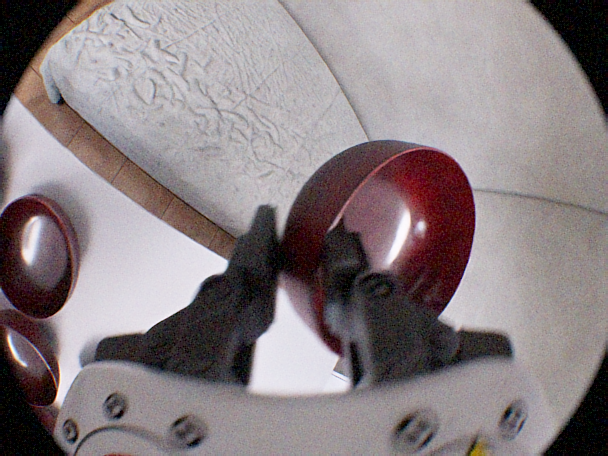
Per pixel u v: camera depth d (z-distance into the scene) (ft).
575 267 1.818
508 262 3.043
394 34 2.160
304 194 0.296
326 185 0.268
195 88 1.676
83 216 0.524
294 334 1.546
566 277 1.942
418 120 3.510
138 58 1.122
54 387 0.251
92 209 0.553
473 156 3.446
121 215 0.656
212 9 1.440
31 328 0.235
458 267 0.407
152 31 1.095
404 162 0.398
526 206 3.137
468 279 3.464
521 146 2.438
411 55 2.375
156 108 1.459
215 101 1.898
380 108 3.708
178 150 1.740
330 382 2.561
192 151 1.847
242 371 0.177
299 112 2.817
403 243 0.520
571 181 1.889
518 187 3.208
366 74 3.128
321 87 3.076
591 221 1.650
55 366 0.280
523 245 2.930
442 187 0.394
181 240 0.876
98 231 0.583
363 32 2.351
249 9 1.777
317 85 2.998
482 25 1.186
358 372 0.174
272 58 2.285
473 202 0.333
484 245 3.530
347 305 0.180
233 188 2.269
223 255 4.074
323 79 3.086
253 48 2.039
